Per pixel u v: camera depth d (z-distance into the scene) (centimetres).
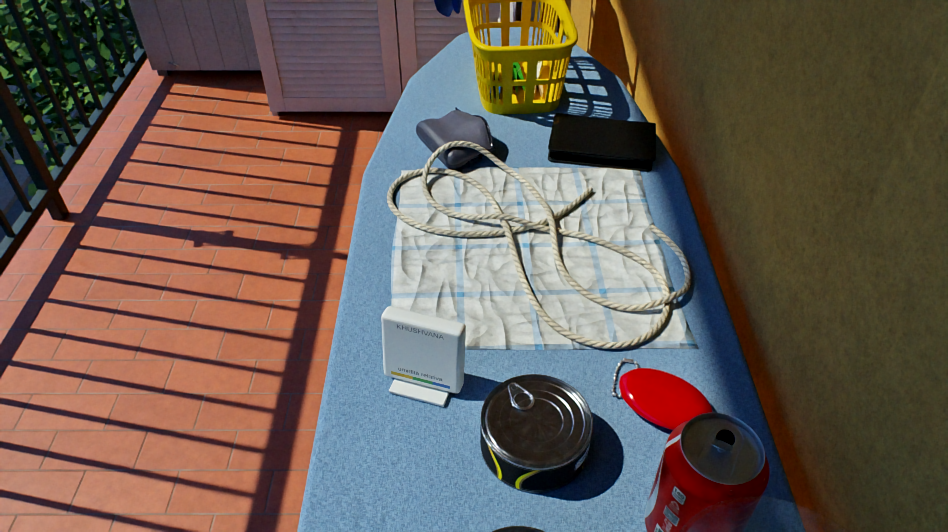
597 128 90.4
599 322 68.8
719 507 45.2
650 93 113.1
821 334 57.3
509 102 94.0
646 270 73.9
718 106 81.5
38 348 180.3
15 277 198.4
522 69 103.4
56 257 204.2
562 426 56.4
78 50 225.2
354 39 236.1
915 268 45.1
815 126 58.3
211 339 182.5
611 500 55.6
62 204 215.1
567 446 55.1
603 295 71.4
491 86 92.3
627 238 77.5
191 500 150.8
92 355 178.7
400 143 90.6
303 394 170.3
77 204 221.3
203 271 200.2
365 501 55.5
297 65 242.9
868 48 50.5
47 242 208.8
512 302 70.7
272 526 146.8
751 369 71.8
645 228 78.7
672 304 70.5
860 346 51.5
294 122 254.5
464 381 63.8
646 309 69.2
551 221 77.5
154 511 149.1
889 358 47.9
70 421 164.8
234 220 216.0
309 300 192.3
